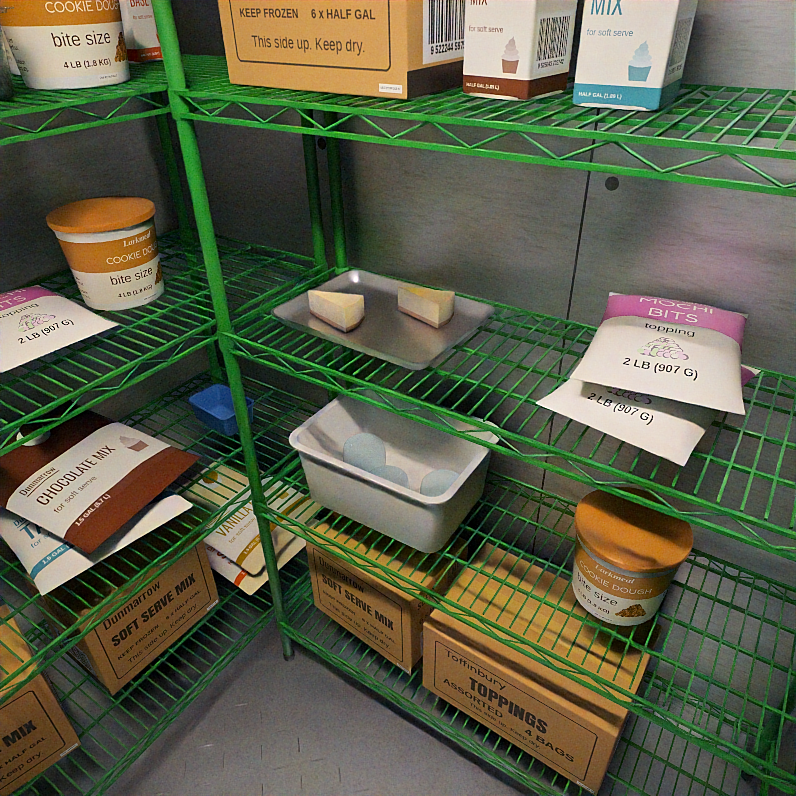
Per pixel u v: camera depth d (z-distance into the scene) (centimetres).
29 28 83.9
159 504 123.9
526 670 117.6
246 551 158.2
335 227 125.9
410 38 72.6
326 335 103.1
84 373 145.5
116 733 147.3
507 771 126.3
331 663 161.3
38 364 135.6
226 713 150.8
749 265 90.9
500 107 72.5
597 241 101.6
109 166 135.6
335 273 131.8
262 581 159.4
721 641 101.7
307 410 163.2
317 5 76.4
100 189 135.5
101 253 108.8
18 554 115.2
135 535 118.7
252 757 142.2
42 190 125.5
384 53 74.4
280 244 142.7
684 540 97.9
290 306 112.5
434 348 102.0
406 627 131.6
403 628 132.6
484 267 115.7
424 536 114.8
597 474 124.1
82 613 125.1
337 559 137.6
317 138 122.7
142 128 139.4
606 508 104.1
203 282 165.7
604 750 110.9
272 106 125.0
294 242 139.9
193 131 90.5
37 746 121.5
